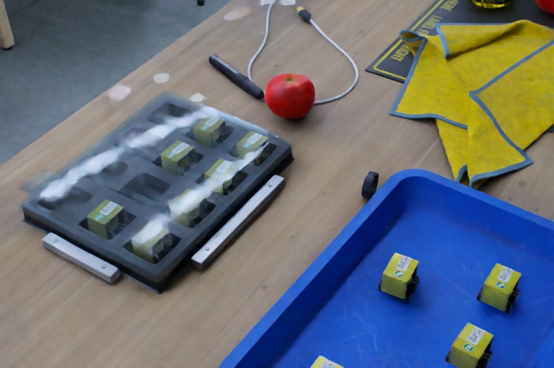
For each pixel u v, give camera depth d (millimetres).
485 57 1124
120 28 2783
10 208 912
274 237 868
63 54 2661
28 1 2944
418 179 893
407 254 842
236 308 794
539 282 809
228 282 820
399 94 1064
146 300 804
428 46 1100
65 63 2619
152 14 2853
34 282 826
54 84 2527
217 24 1216
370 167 954
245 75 1109
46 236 859
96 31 2770
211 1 2916
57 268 840
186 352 755
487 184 927
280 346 748
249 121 1028
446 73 1076
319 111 1041
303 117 1032
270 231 875
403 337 760
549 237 828
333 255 802
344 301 795
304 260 841
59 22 2823
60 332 776
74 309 797
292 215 894
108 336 771
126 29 2777
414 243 854
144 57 2637
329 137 1000
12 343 767
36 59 2641
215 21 1224
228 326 777
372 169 951
